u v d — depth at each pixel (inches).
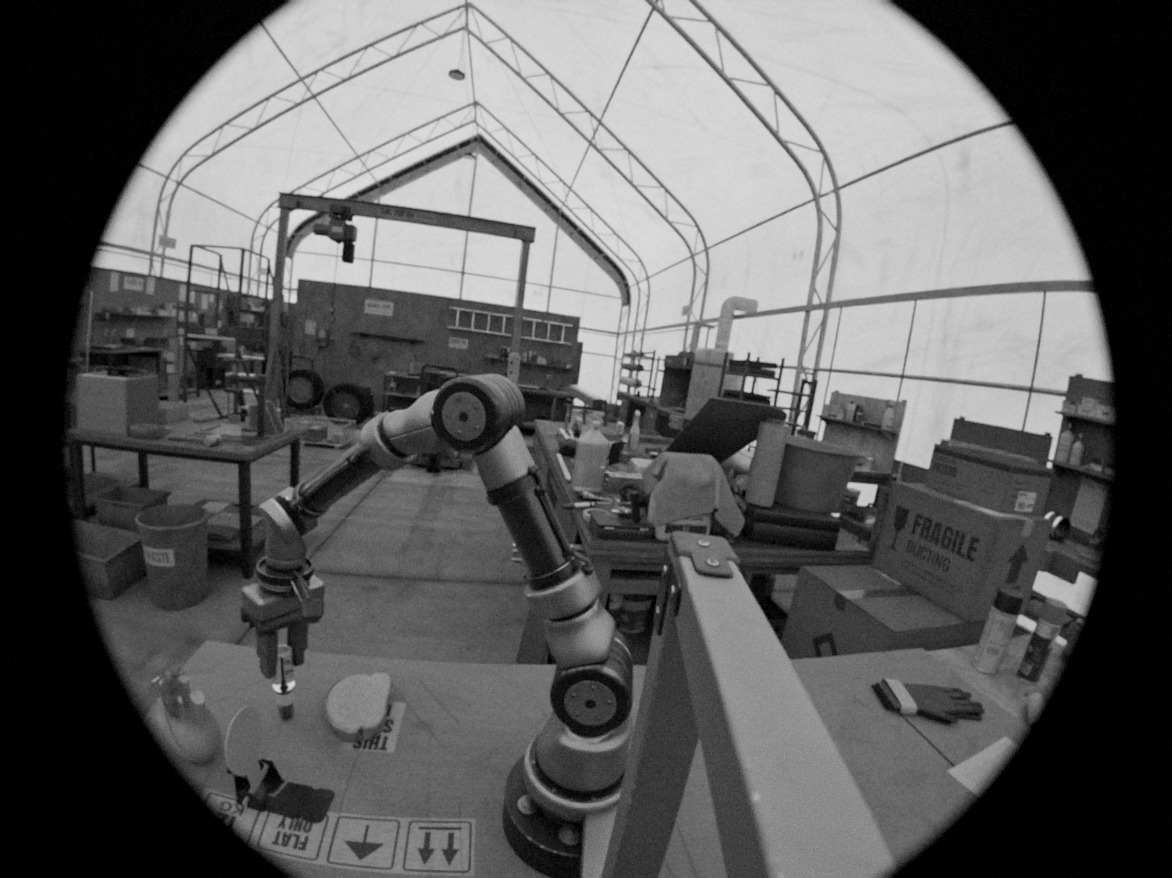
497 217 516.47
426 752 23.38
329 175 419.53
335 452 213.60
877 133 168.24
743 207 280.09
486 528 148.98
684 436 77.29
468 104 420.93
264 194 384.72
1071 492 92.40
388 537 131.49
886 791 23.29
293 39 230.10
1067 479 93.87
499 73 348.40
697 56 204.01
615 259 543.94
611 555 56.64
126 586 80.39
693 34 193.23
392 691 27.47
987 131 119.27
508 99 379.15
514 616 101.09
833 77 163.60
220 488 145.54
